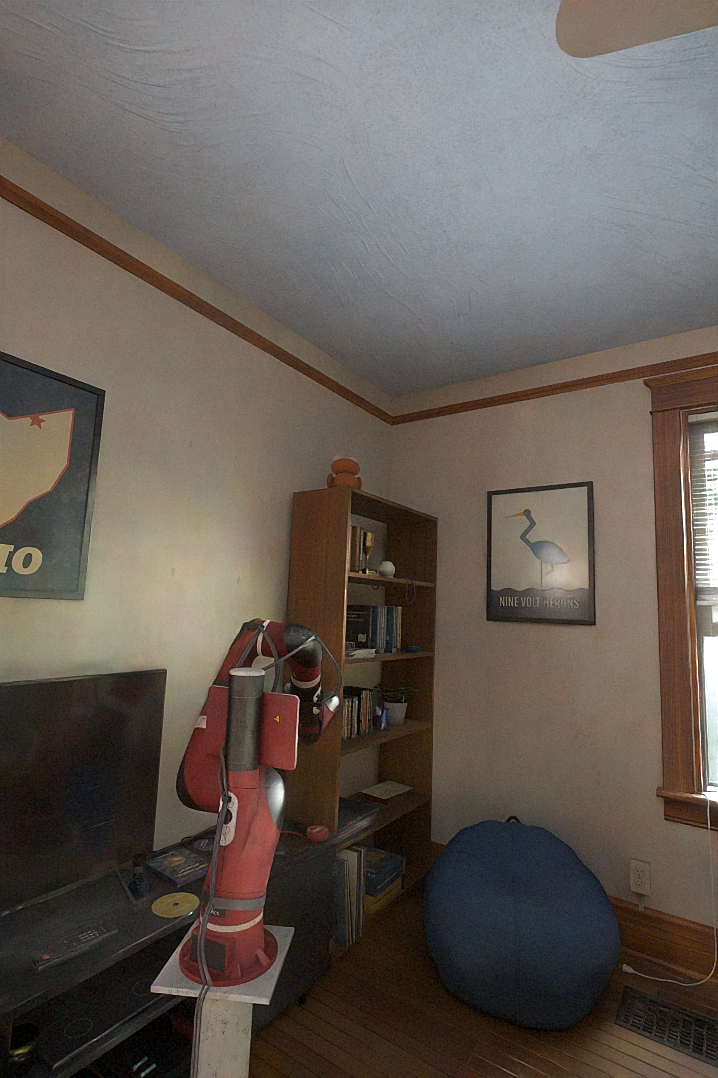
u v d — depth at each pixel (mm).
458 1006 1798
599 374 2484
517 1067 1563
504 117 1348
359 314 2268
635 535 2313
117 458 1701
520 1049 1629
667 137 1385
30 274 1507
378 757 2863
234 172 1552
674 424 2265
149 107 1359
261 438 2235
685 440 2251
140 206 1700
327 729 2078
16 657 1439
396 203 1645
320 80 1272
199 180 1586
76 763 1356
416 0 1098
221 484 2048
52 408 1526
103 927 1257
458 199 1619
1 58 1250
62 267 1582
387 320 2306
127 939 1249
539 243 1796
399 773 2739
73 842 1342
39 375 1500
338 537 2166
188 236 1829
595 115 1333
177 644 1857
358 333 2424
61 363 1568
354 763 2682
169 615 1835
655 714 2187
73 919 1319
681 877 2070
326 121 1378
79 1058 1162
